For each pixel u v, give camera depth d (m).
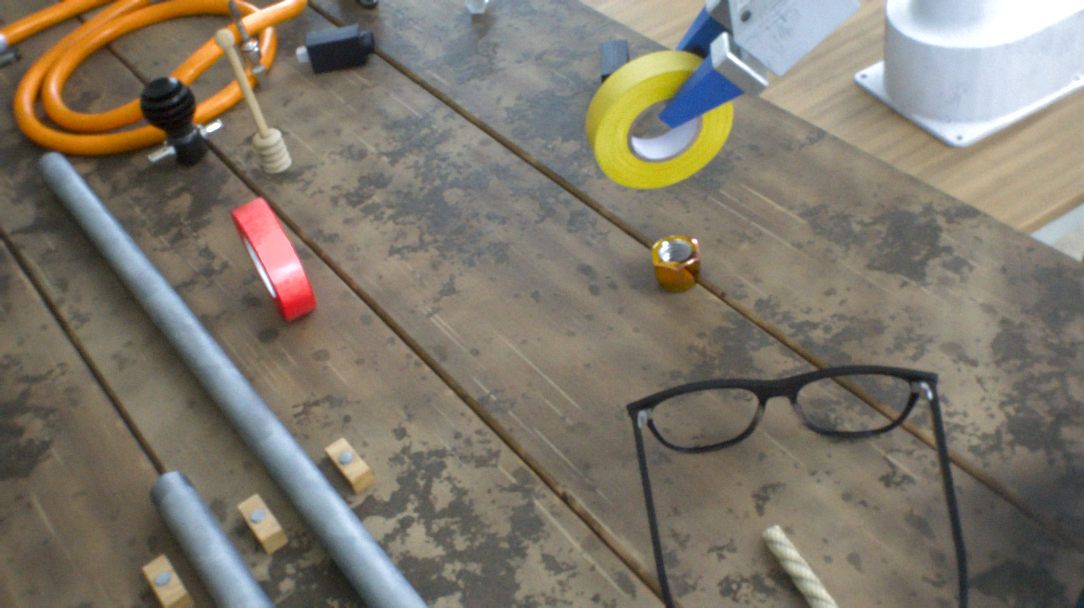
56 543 0.645
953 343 0.637
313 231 0.803
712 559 0.567
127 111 0.907
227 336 0.741
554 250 0.746
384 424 0.665
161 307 0.740
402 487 0.630
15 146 0.943
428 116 0.879
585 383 0.661
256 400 0.670
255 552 0.617
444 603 0.575
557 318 0.702
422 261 0.761
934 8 0.940
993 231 0.692
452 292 0.734
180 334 0.719
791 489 0.588
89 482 0.673
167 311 0.736
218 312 0.759
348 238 0.791
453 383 0.681
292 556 0.611
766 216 0.735
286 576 0.603
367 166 0.846
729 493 0.592
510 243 0.759
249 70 0.932
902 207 0.720
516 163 0.819
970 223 0.700
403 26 0.979
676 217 0.749
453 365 0.689
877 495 0.577
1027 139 0.949
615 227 0.752
